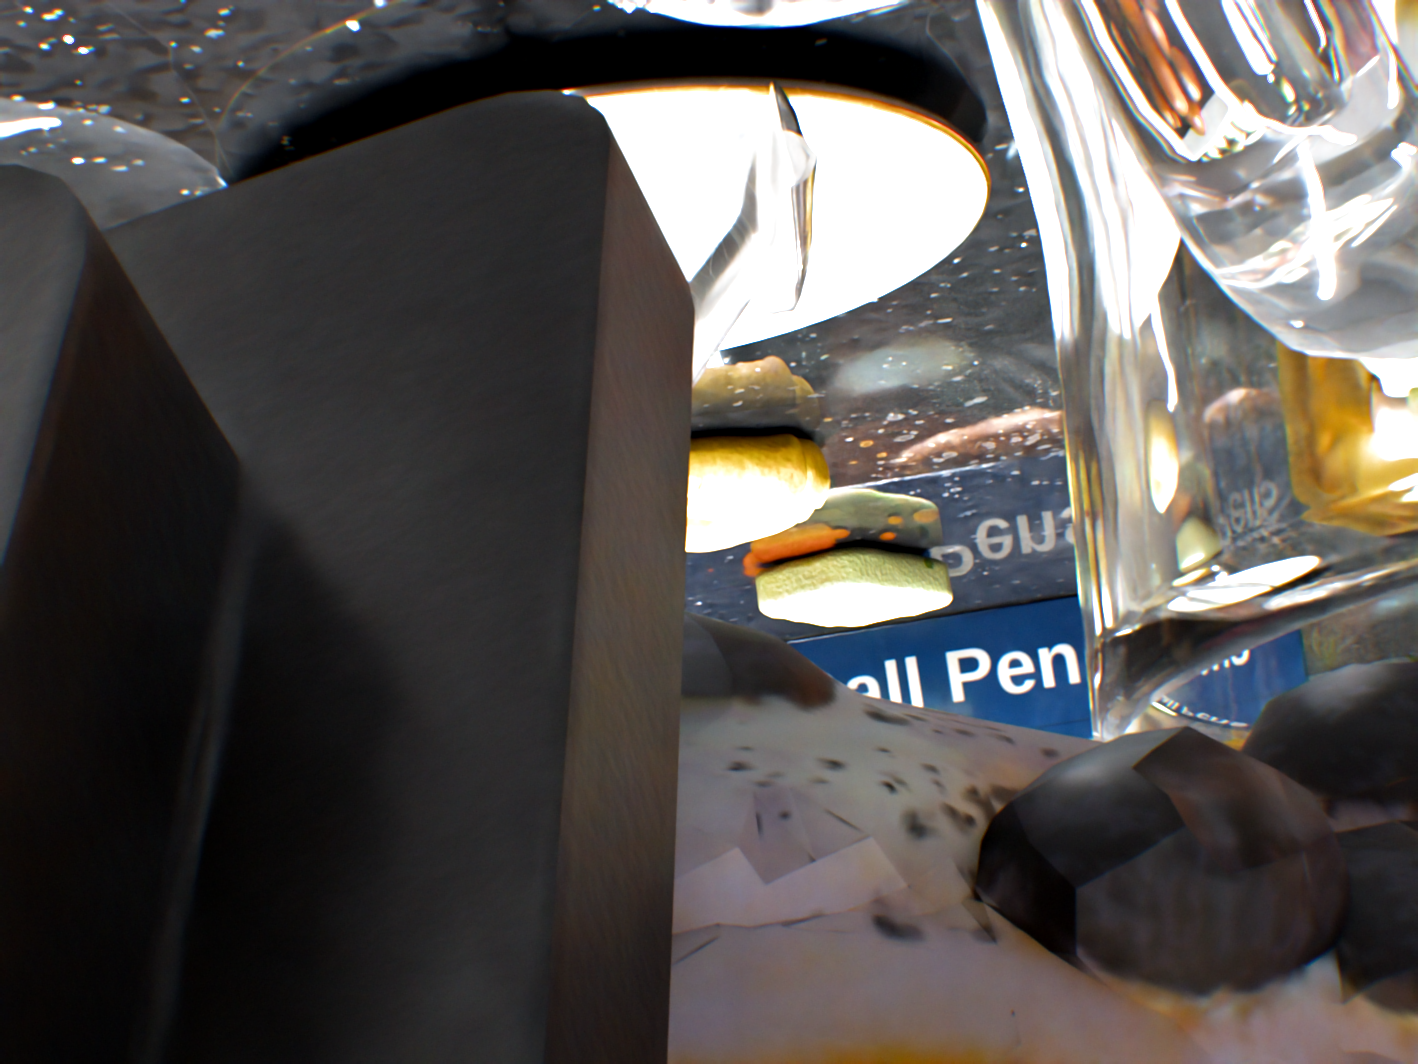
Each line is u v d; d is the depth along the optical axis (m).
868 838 0.089
